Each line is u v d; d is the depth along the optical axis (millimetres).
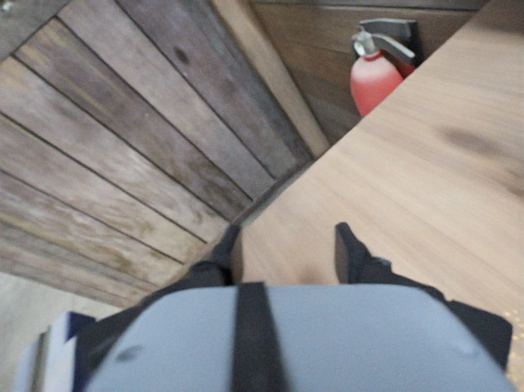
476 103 297
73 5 894
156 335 77
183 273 1646
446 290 219
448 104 314
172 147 1263
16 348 2115
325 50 884
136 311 111
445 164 277
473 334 95
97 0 915
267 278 306
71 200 1174
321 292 94
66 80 977
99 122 1094
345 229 156
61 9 886
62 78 970
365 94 569
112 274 1429
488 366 66
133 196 1301
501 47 321
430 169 282
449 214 249
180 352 70
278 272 303
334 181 334
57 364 202
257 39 1152
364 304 86
